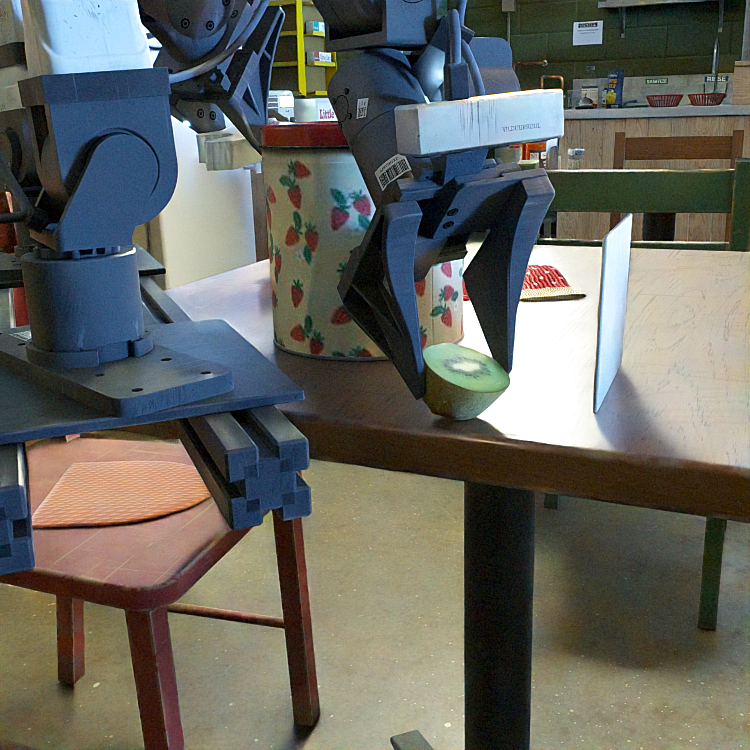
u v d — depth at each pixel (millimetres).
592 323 798
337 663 1601
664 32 6142
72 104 459
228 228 2973
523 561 953
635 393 603
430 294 704
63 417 443
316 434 581
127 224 479
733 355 684
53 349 495
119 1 466
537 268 962
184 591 1014
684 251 1161
